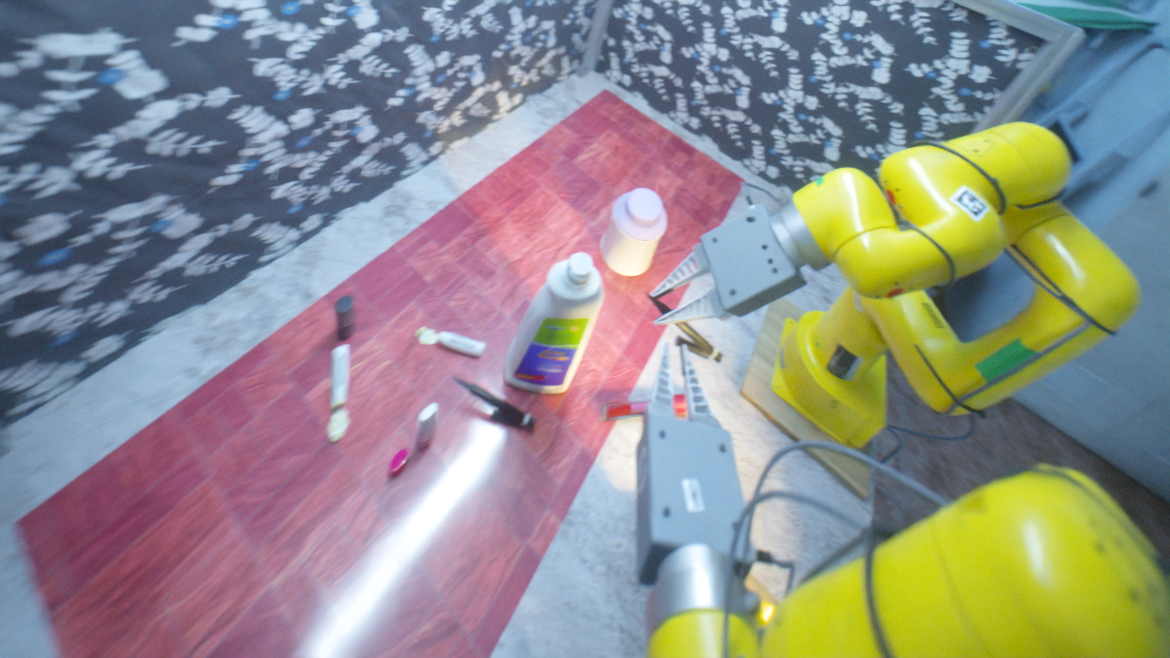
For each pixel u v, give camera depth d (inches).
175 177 20.10
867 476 24.91
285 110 23.09
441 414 22.88
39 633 15.40
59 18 14.88
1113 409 60.61
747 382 27.39
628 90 49.68
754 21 39.85
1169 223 52.40
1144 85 60.41
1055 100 78.03
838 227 18.21
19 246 16.63
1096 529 8.64
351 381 23.06
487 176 35.70
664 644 11.22
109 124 17.26
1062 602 7.64
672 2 43.75
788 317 31.64
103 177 17.85
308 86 23.58
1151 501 60.65
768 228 20.18
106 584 16.48
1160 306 54.95
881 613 8.95
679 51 44.82
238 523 18.40
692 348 21.47
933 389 20.18
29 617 15.60
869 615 8.89
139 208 19.44
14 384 18.46
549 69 44.90
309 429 21.21
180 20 17.67
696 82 44.73
